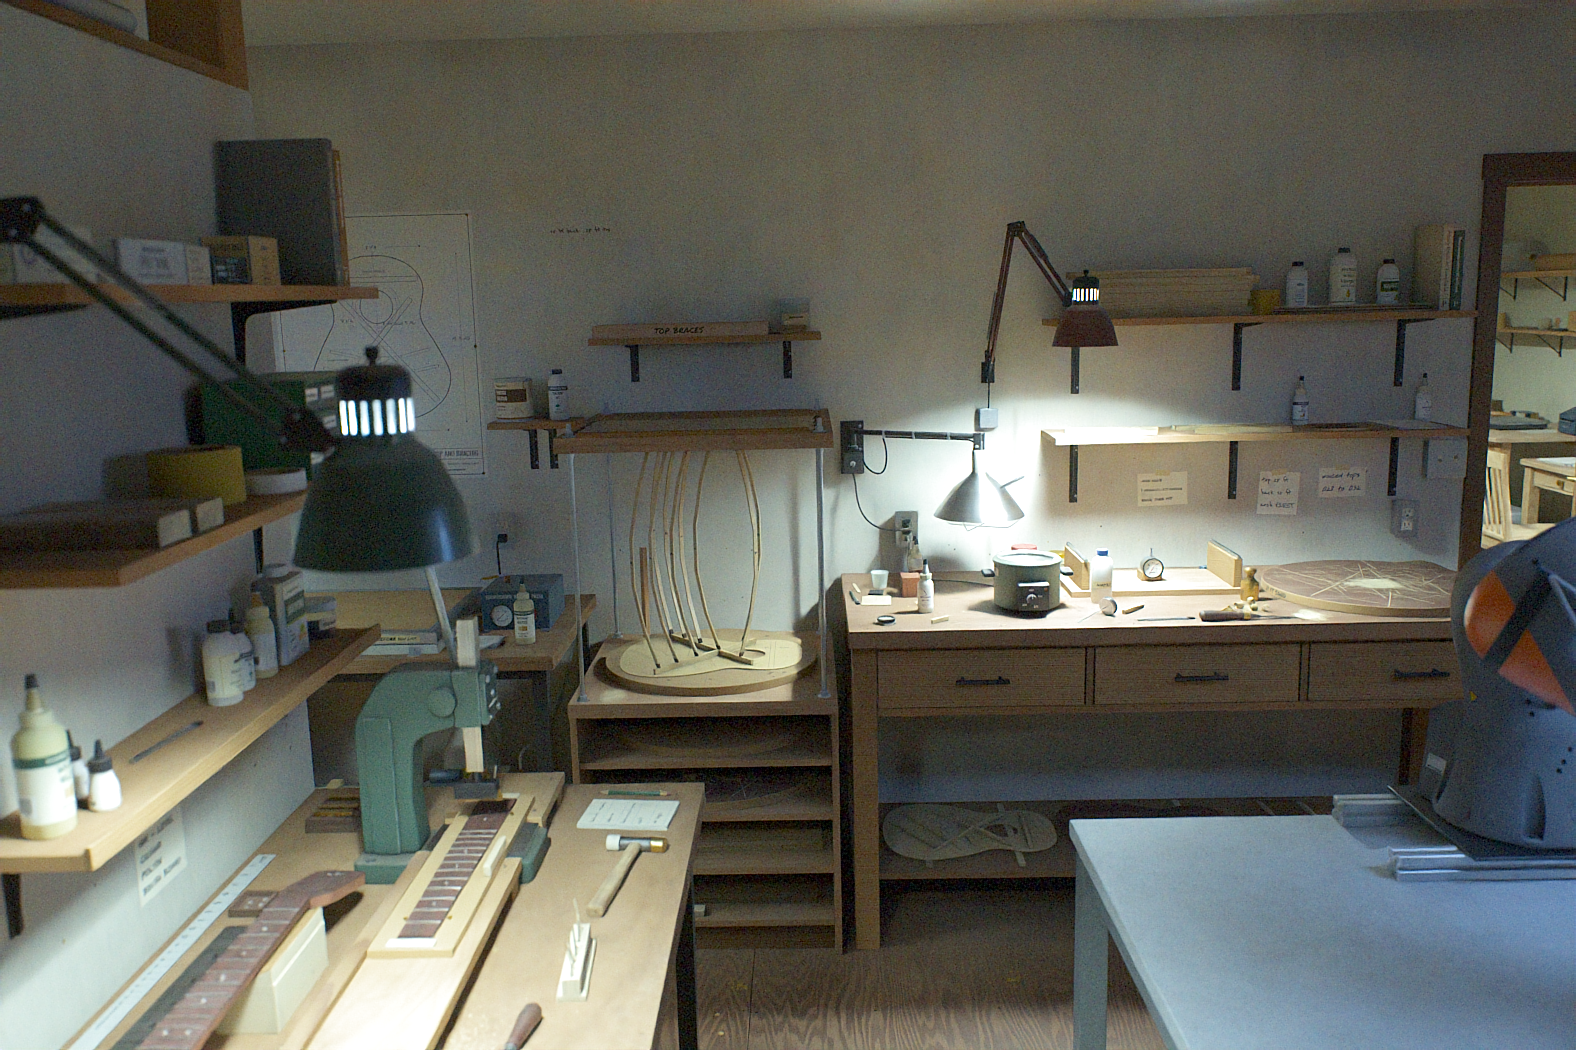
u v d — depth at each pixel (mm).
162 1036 1355
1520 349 8369
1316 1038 1531
